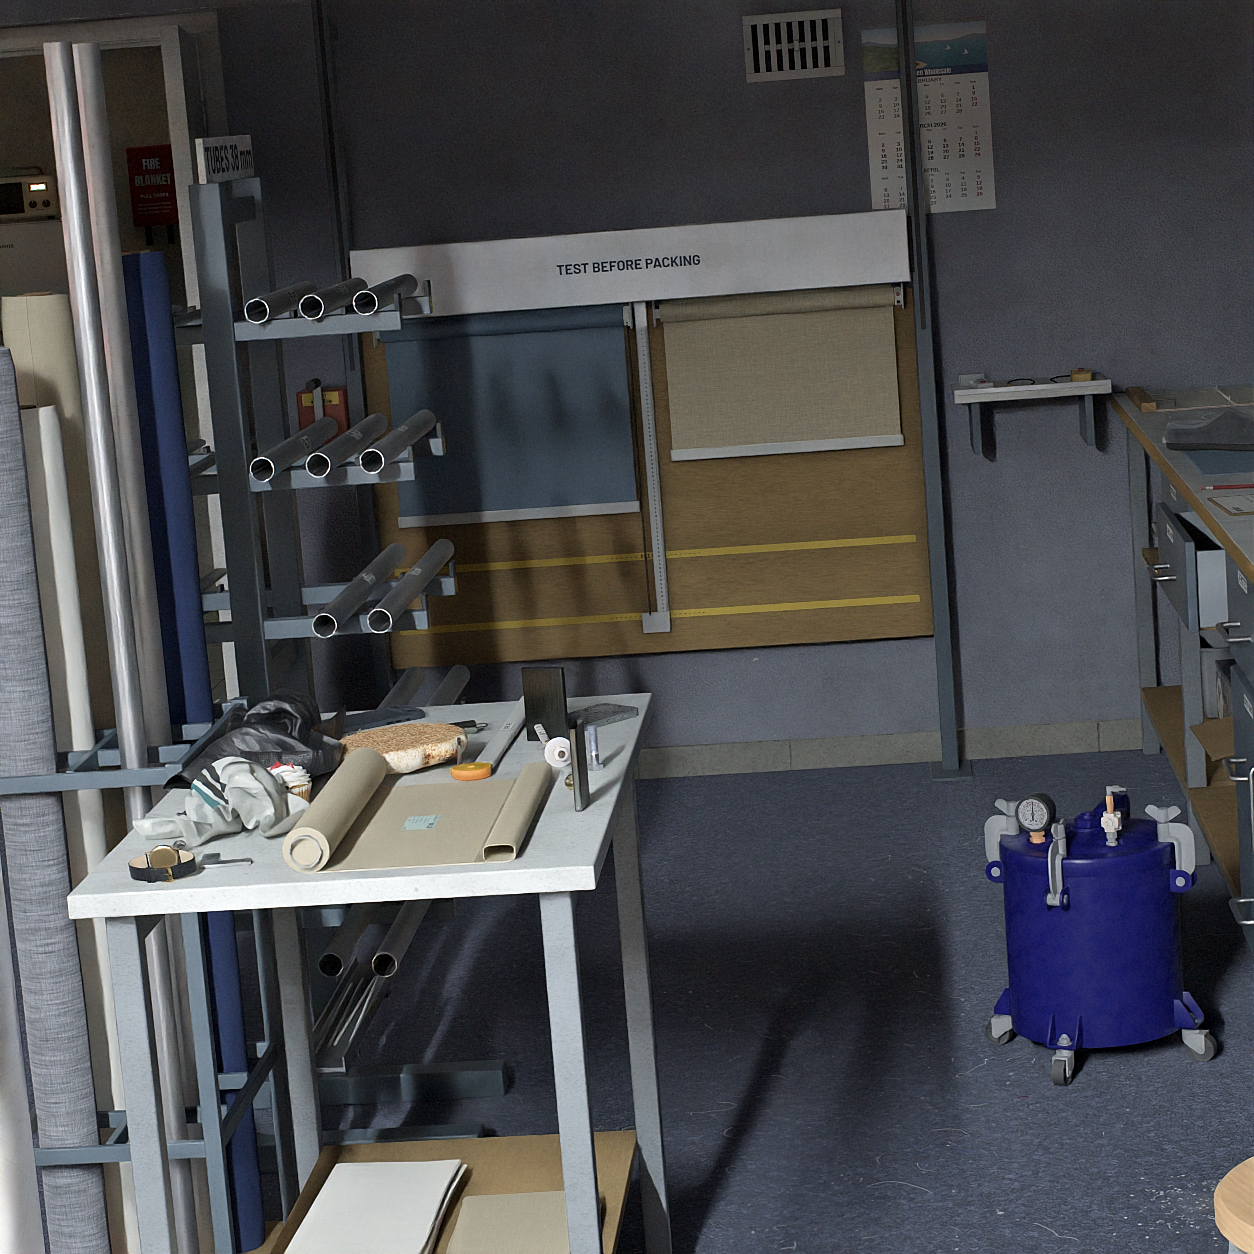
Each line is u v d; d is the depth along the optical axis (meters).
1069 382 7.306
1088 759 7.668
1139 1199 4.669
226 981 4.589
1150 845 5.227
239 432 4.888
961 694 7.757
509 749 4.095
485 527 7.673
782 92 7.536
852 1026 5.640
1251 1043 5.365
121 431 4.322
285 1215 4.749
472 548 7.685
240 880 3.492
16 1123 0.553
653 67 7.549
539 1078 5.481
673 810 7.471
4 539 4.183
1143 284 7.550
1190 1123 4.985
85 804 4.400
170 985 4.313
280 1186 4.741
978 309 7.590
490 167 7.620
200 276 4.850
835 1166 4.915
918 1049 5.476
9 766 4.239
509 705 4.400
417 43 7.582
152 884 3.506
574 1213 3.537
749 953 6.174
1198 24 7.436
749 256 7.416
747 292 7.431
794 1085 5.332
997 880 5.397
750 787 7.653
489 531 7.674
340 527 7.802
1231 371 7.570
